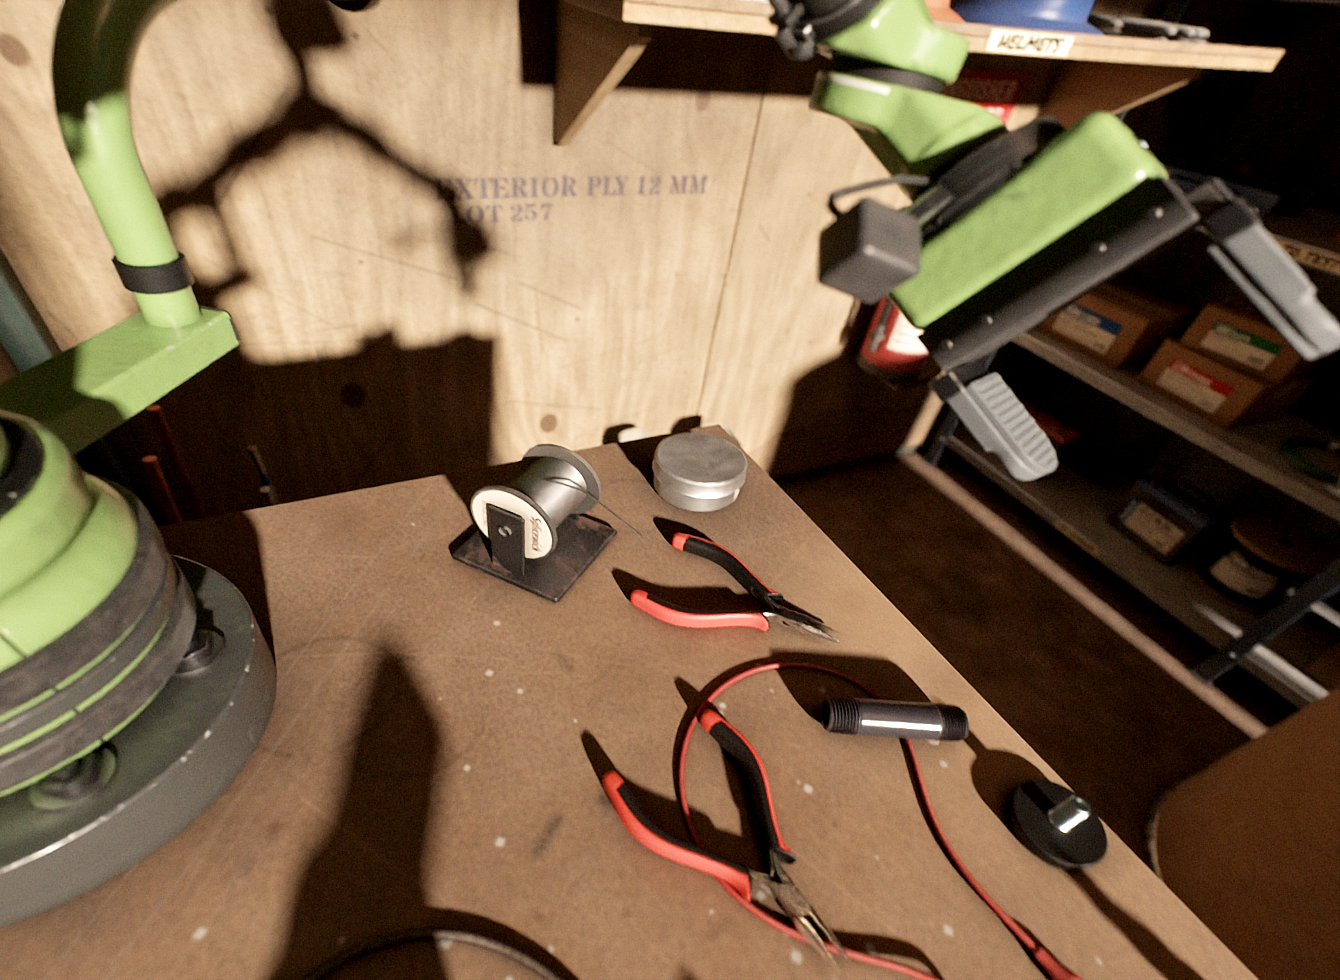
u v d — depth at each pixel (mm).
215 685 313
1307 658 1491
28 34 745
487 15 901
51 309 915
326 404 1177
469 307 1170
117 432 1058
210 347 386
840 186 1336
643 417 1533
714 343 1474
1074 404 2119
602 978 280
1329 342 220
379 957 277
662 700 385
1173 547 1650
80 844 264
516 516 403
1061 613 1680
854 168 1322
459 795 330
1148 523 1694
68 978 263
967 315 272
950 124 263
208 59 815
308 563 433
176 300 367
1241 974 311
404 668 381
